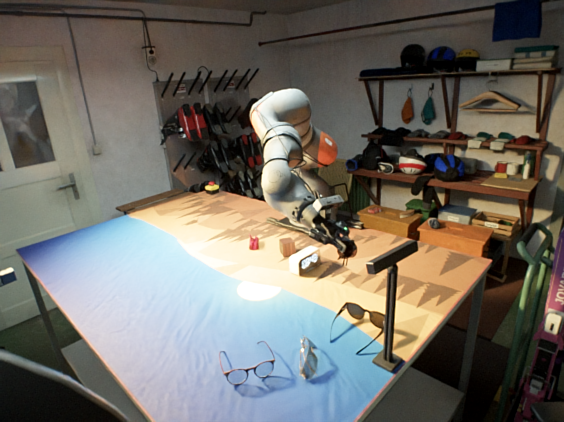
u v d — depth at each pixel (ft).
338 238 3.437
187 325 3.939
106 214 10.486
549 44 8.655
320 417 2.748
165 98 10.853
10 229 8.767
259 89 13.618
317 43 13.277
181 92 11.183
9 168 8.479
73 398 0.480
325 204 3.295
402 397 5.517
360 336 3.578
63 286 4.921
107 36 9.532
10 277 3.184
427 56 10.758
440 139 10.253
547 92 8.911
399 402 5.436
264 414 2.810
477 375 6.697
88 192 9.937
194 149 11.923
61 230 9.588
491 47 9.541
